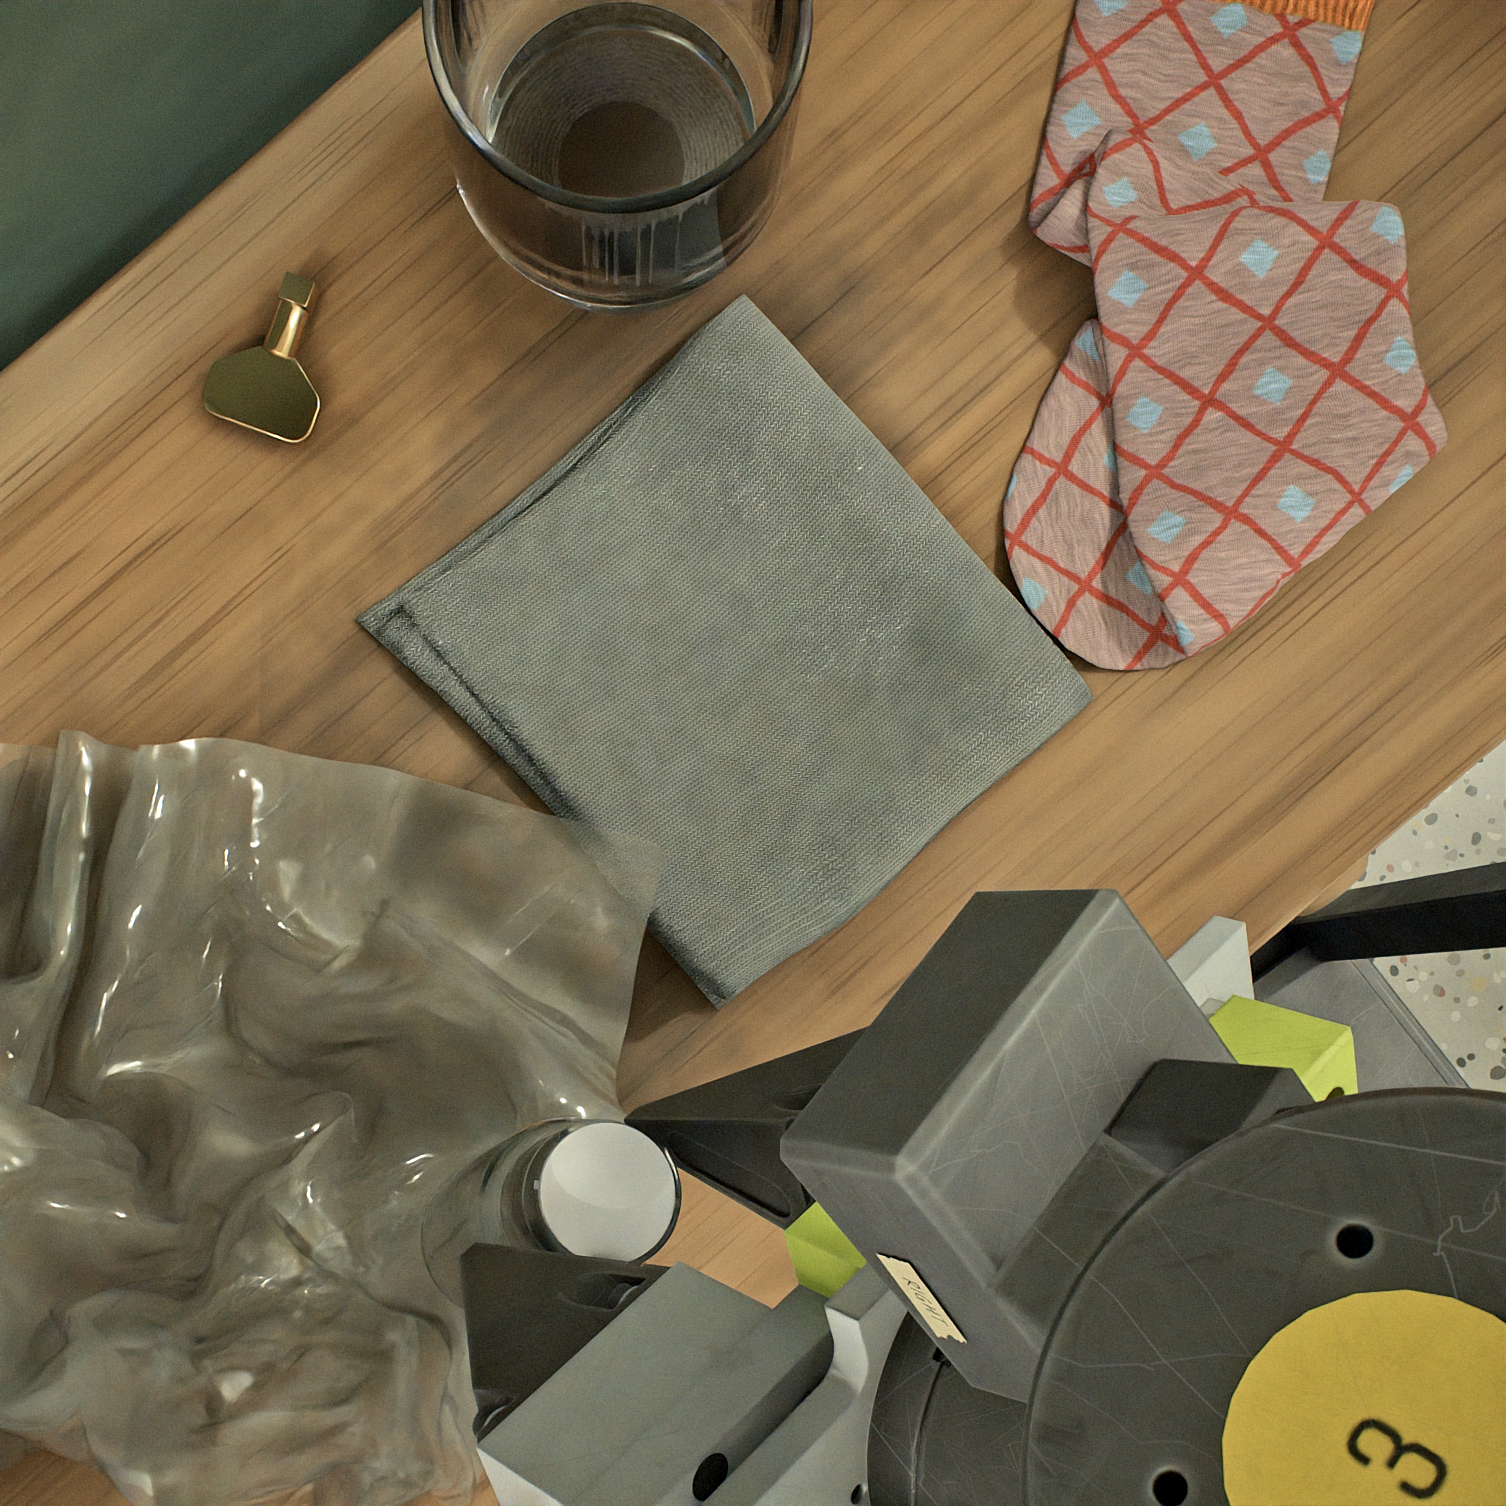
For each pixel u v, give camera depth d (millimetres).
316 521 522
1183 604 504
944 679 511
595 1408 277
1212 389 511
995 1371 221
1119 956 212
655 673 515
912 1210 202
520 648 514
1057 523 519
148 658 521
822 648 515
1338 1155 165
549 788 514
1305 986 1137
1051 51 525
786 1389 272
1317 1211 164
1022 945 214
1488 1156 158
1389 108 525
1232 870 518
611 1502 261
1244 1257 165
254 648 521
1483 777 1361
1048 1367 171
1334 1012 1136
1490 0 526
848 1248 274
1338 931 1077
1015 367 523
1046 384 523
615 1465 266
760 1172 345
